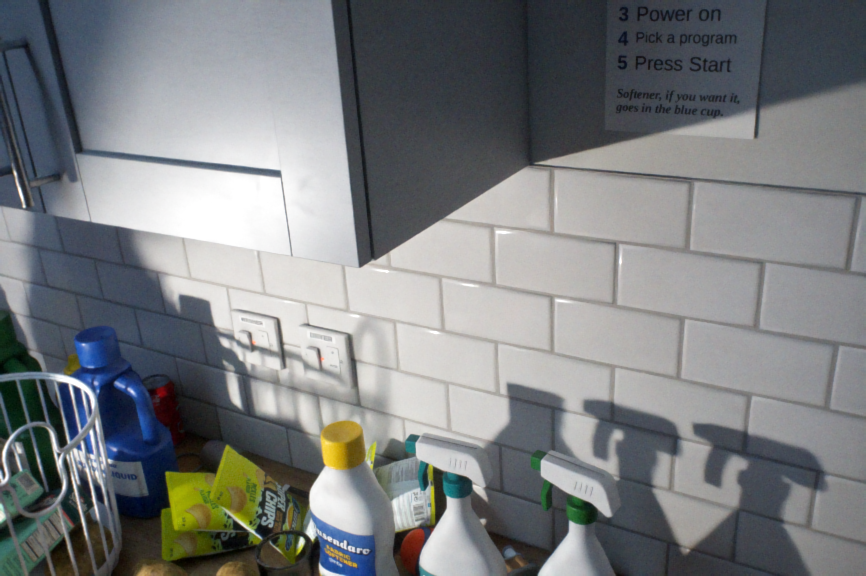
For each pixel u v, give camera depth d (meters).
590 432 1.014
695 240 0.855
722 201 0.826
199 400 1.403
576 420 1.018
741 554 0.970
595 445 1.017
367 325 1.137
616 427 0.992
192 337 1.344
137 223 0.788
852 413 0.842
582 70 0.854
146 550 1.181
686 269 0.872
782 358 0.856
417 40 0.686
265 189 0.686
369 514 0.946
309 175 0.656
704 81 0.794
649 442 0.976
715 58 0.781
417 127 0.707
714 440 0.932
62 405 1.178
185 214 0.749
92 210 0.816
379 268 1.088
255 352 1.260
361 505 0.947
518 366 1.032
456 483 0.912
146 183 0.760
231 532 1.160
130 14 0.700
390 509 0.966
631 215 0.880
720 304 0.868
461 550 0.940
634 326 0.929
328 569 1.016
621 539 1.053
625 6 0.805
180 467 1.363
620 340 0.945
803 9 0.732
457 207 0.791
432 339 1.087
